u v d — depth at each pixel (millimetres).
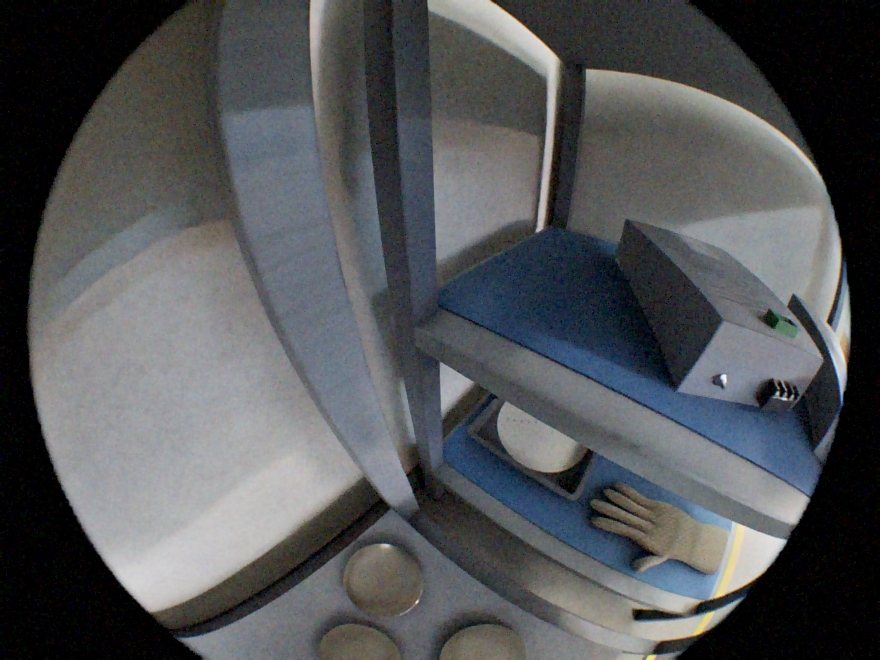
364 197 201
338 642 136
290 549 300
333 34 105
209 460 165
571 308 219
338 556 238
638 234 236
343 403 156
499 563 415
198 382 145
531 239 377
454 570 230
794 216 129
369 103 121
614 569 235
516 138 328
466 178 287
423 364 240
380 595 196
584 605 295
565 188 399
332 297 121
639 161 329
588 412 134
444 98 207
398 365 337
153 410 116
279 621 144
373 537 265
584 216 461
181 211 101
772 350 81
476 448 450
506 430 472
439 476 409
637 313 211
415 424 327
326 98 135
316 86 124
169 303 114
